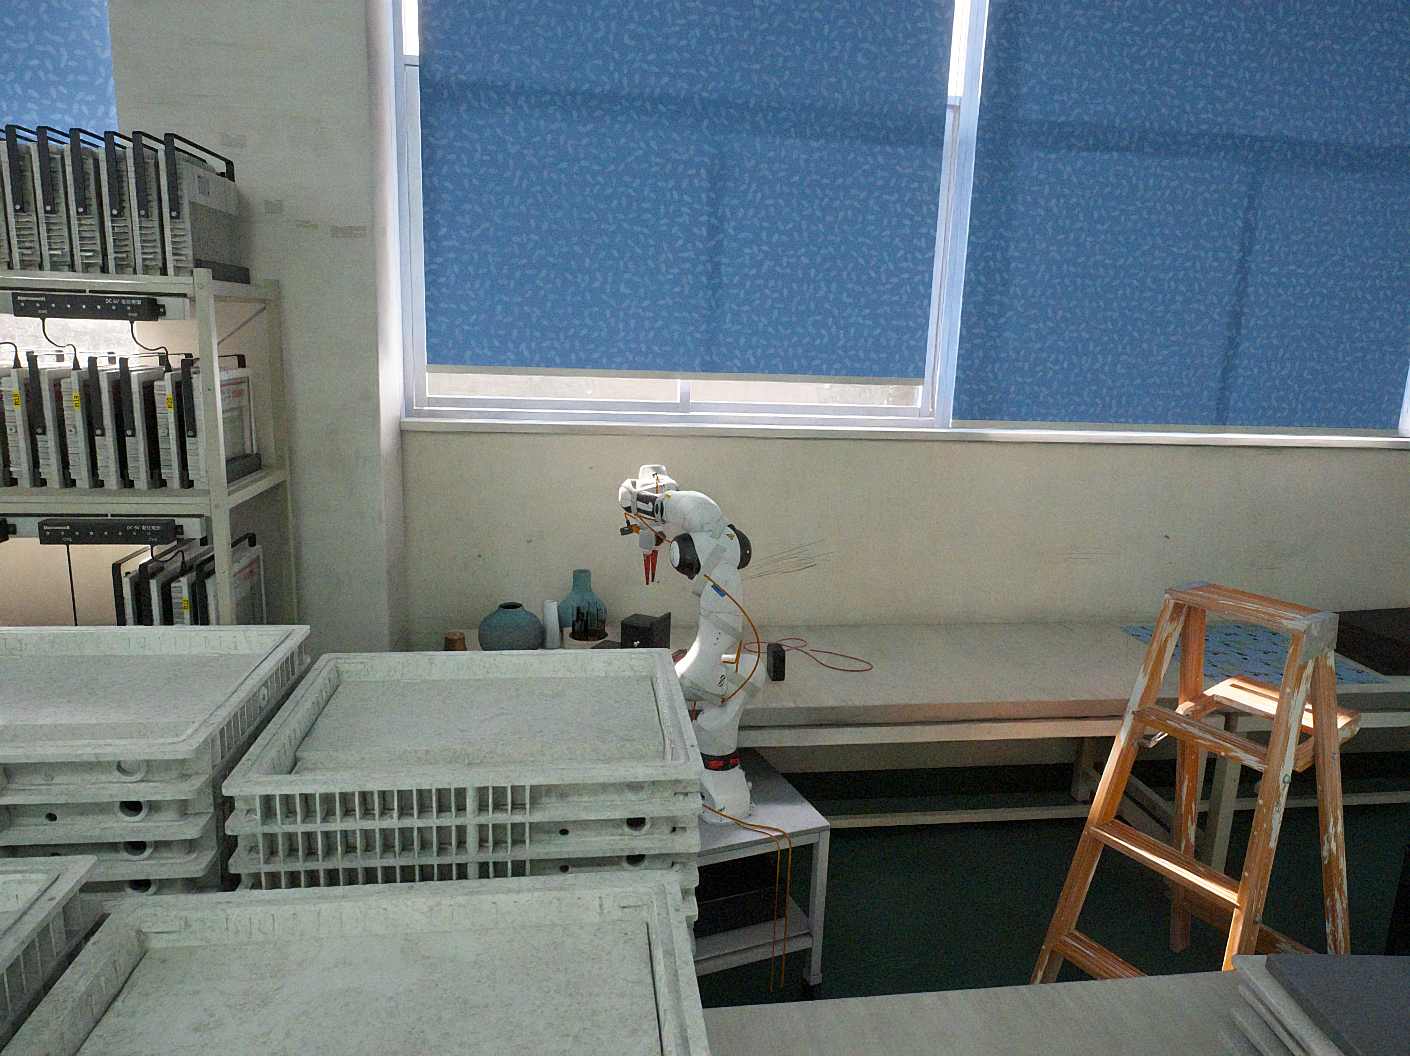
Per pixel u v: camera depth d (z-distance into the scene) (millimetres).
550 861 724
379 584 2726
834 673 2762
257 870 673
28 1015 497
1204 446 3343
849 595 3267
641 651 965
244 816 679
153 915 566
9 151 1977
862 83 2862
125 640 878
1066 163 3003
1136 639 3182
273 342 2483
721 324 2953
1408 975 1256
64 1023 480
